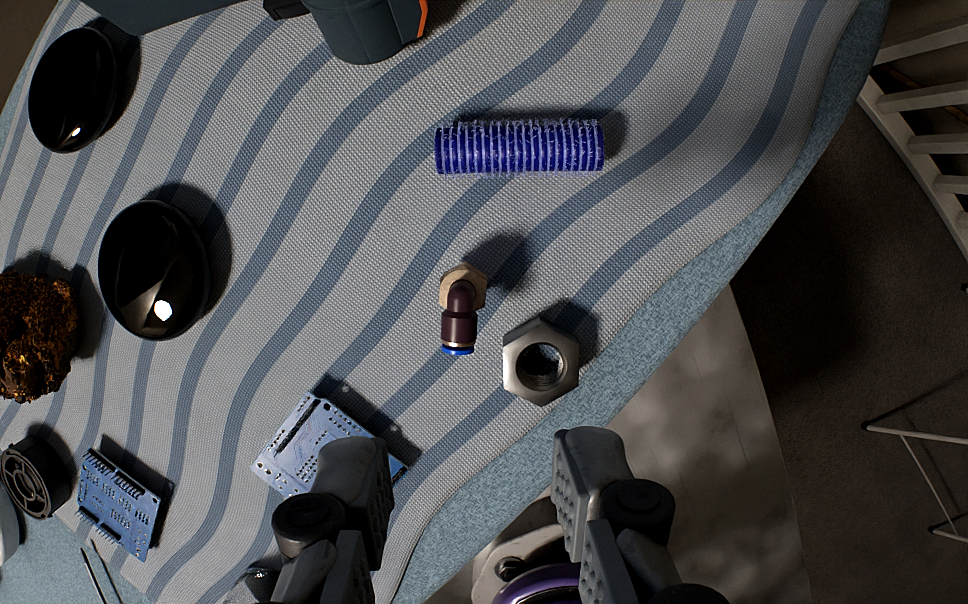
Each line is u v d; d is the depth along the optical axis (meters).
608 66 0.213
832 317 1.087
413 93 0.221
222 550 0.273
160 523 0.274
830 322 1.090
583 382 0.241
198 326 0.247
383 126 0.224
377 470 0.101
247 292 0.242
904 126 0.951
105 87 0.209
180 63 0.223
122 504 0.260
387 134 0.225
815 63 0.203
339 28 0.180
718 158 0.217
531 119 0.208
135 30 0.187
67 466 0.273
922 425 1.121
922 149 0.908
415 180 0.227
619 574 0.071
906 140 0.957
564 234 0.228
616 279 0.230
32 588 0.307
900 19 1.482
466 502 0.256
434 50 0.216
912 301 1.062
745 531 0.458
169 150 0.231
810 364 1.112
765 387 1.130
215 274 0.241
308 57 0.220
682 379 0.433
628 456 0.449
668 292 0.231
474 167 0.208
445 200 0.227
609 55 0.212
